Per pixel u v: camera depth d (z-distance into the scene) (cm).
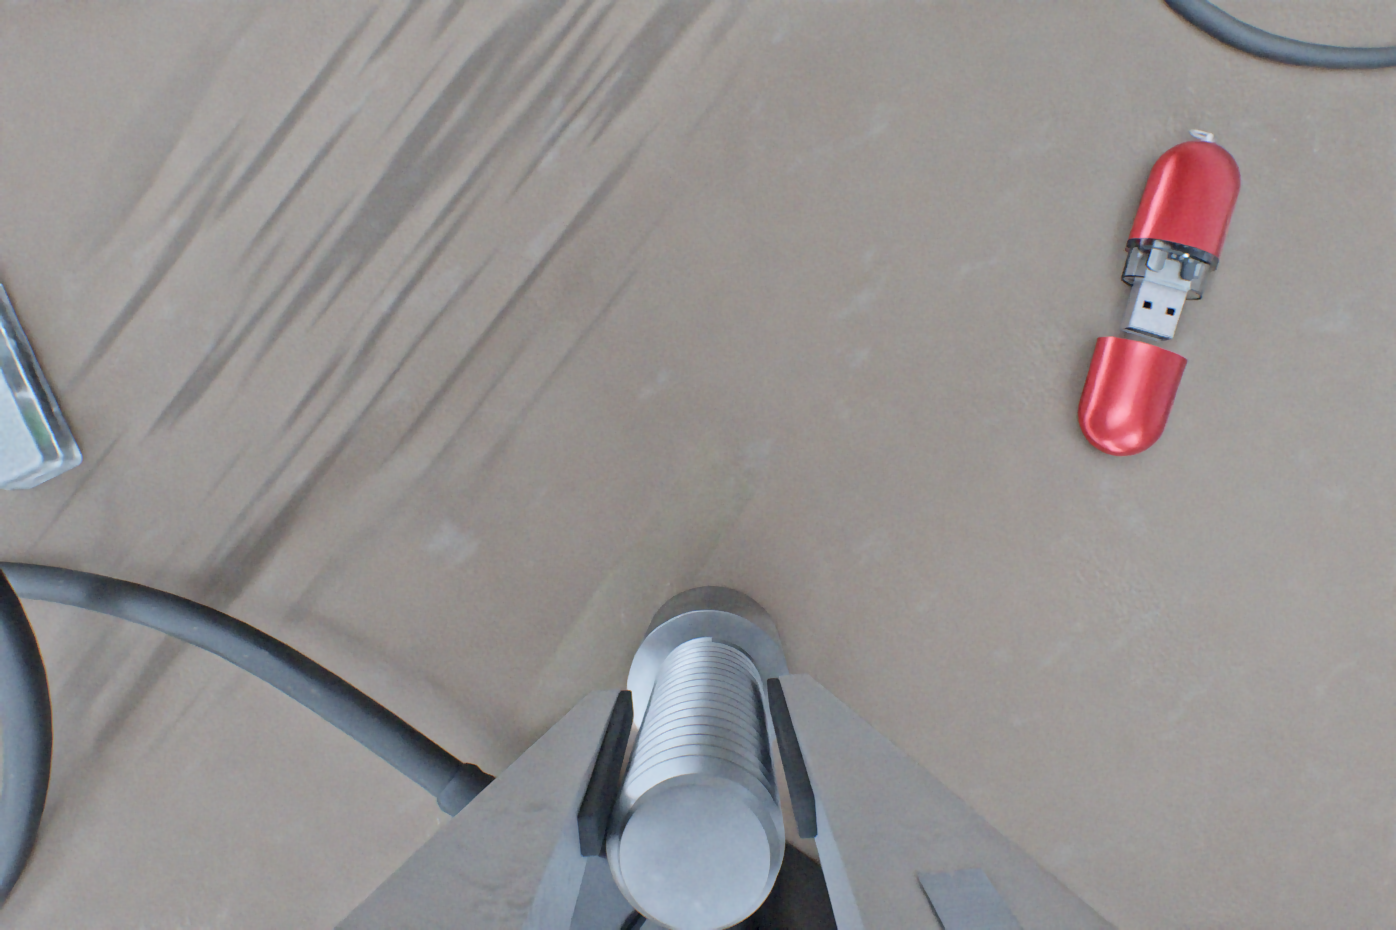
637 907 6.4
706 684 8.8
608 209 12.8
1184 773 12.7
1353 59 12.0
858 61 12.6
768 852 6.3
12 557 13.3
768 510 12.8
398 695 13.1
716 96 12.7
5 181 13.1
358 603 13.1
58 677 13.3
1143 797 12.7
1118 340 11.9
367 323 13.0
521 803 6.2
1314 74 12.3
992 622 12.7
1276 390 12.5
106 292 13.1
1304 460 12.5
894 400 12.7
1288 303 12.4
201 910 13.3
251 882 13.3
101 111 13.1
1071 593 12.7
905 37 12.5
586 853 6.3
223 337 13.1
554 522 12.9
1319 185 12.4
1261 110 12.4
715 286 12.8
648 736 7.5
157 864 13.3
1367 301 12.4
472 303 12.9
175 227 13.1
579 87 12.8
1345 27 12.3
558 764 7.0
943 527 12.7
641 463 12.9
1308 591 12.5
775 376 12.8
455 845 5.6
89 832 13.4
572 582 13.0
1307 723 12.6
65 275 13.1
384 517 13.0
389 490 13.0
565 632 13.0
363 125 12.9
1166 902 12.7
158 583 13.2
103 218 13.1
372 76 12.9
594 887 10.6
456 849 5.5
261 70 12.9
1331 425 12.4
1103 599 12.6
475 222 12.9
